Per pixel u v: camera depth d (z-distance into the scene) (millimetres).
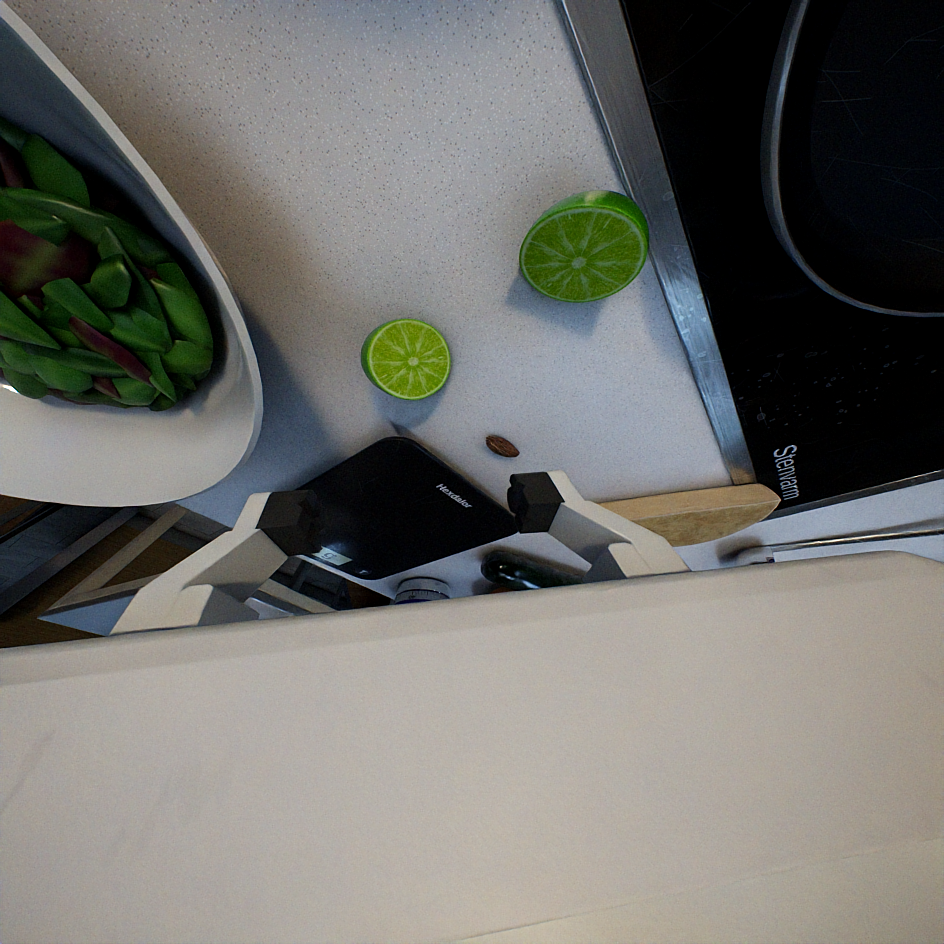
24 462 191
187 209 155
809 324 183
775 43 115
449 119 132
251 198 151
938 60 114
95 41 120
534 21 114
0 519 853
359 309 186
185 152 141
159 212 137
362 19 115
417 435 252
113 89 128
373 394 226
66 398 194
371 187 148
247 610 75
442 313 186
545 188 146
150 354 166
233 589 77
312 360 209
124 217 135
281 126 134
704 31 113
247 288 179
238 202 153
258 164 143
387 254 166
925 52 113
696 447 253
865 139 128
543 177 144
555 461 268
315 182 147
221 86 127
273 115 132
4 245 125
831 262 150
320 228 159
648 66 119
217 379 196
